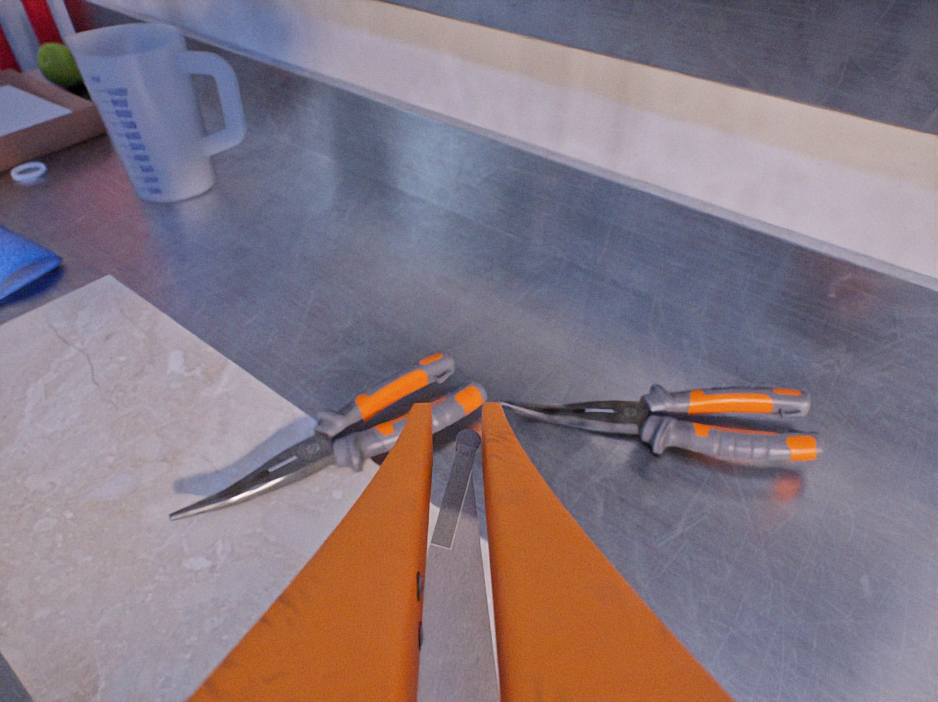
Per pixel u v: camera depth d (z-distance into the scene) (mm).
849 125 481
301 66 842
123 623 402
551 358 577
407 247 707
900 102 436
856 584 419
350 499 467
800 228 544
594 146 628
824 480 479
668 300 633
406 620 73
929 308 485
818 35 446
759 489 473
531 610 73
